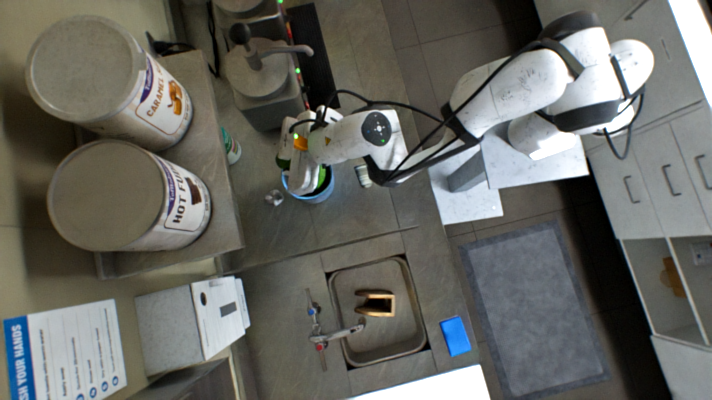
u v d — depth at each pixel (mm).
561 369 2071
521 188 2224
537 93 634
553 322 2105
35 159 584
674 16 1441
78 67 548
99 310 636
